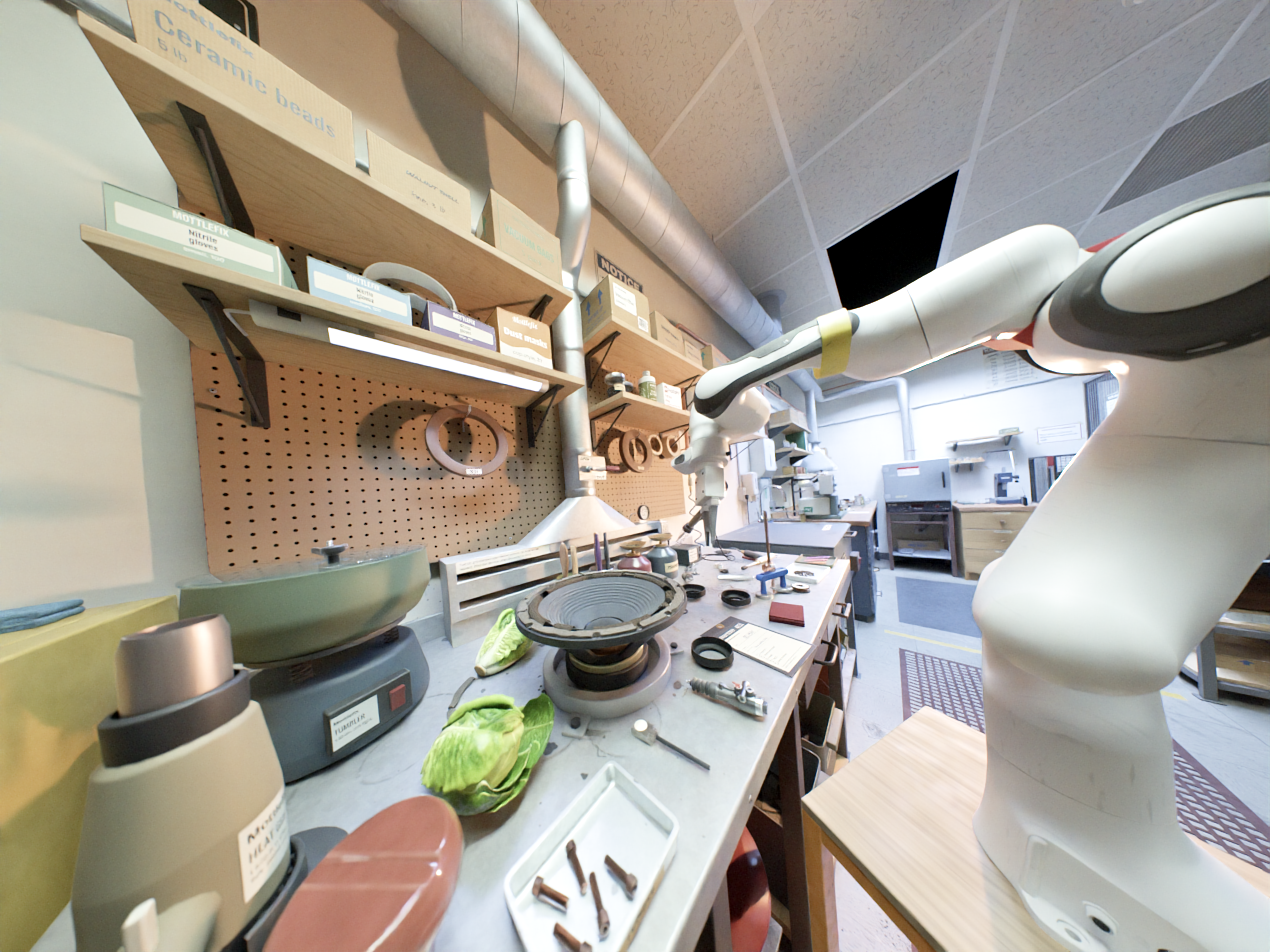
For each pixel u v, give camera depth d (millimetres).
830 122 1078
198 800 166
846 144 1154
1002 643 265
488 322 650
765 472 2194
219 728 180
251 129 365
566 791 277
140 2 314
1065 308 234
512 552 679
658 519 1317
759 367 429
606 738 336
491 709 298
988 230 1630
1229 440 204
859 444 3759
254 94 373
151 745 159
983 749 450
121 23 413
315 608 311
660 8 791
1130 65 981
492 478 763
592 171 878
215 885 167
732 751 305
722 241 1569
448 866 169
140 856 150
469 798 238
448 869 168
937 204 1440
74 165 392
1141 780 247
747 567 980
